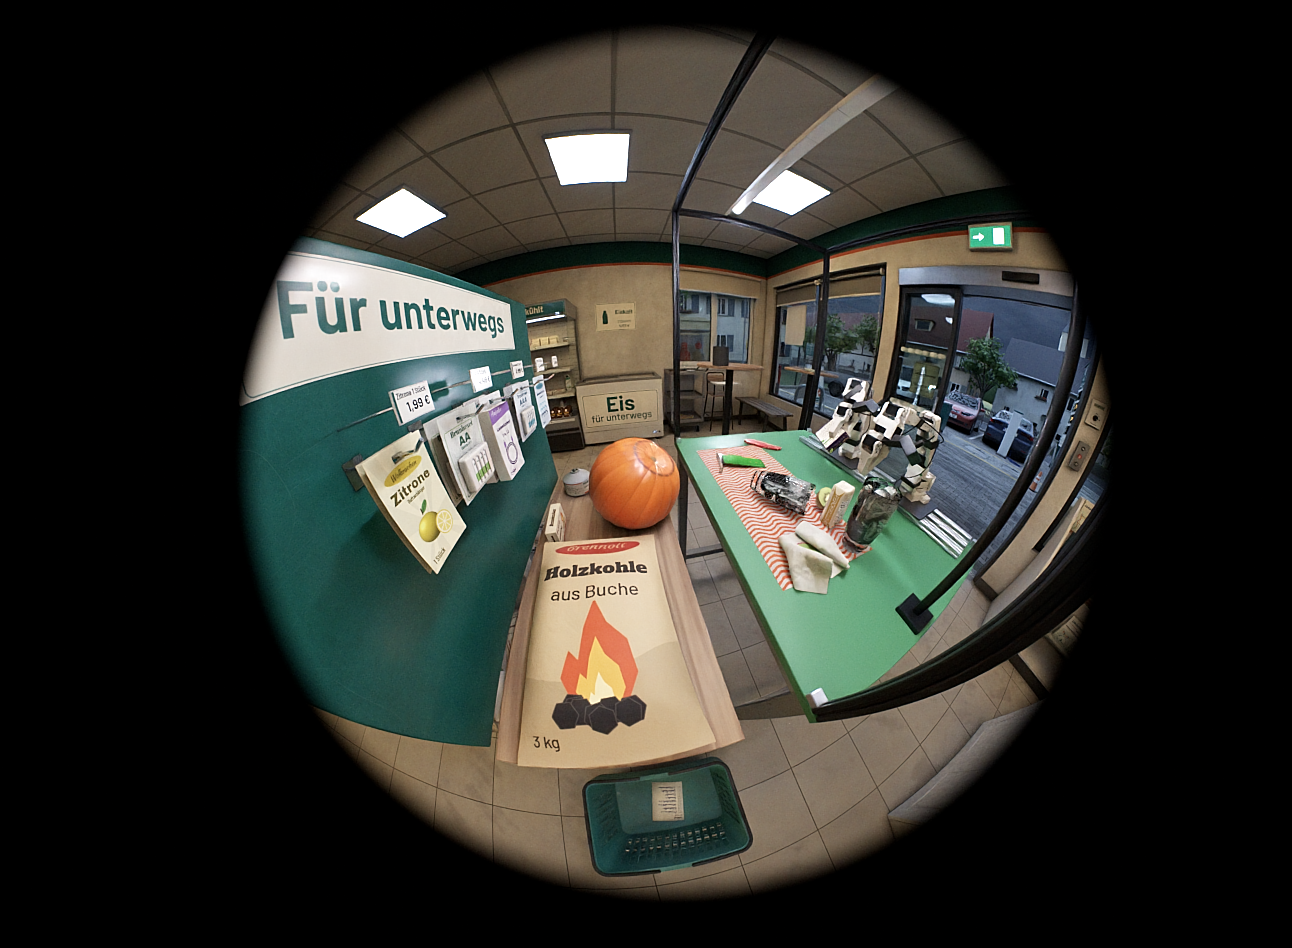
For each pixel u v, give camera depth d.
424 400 0.114
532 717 0.156
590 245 2.146
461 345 0.277
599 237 2.018
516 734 0.162
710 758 0.338
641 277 2.539
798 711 0.177
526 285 2.192
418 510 0.133
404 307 0.136
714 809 0.223
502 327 0.414
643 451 0.557
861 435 0.601
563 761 0.123
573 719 0.164
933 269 0.721
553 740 0.138
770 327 3.103
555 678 0.202
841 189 0.795
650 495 0.515
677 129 0.534
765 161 0.746
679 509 0.982
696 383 3.495
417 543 0.124
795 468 0.658
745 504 0.512
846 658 0.192
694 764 0.314
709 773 0.346
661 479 0.531
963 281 0.548
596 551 0.438
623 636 0.271
